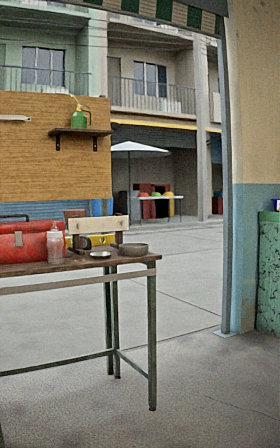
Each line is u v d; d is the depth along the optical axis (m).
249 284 2.560
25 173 1.708
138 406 1.678
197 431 1.450
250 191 2.506
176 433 1.445
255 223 2.550
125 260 1.492
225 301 2.537
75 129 1.680
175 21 2.149
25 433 1.433
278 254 2.389
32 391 1.807
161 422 1.535
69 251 1.706
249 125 2.473
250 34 2.454
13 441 1.368
